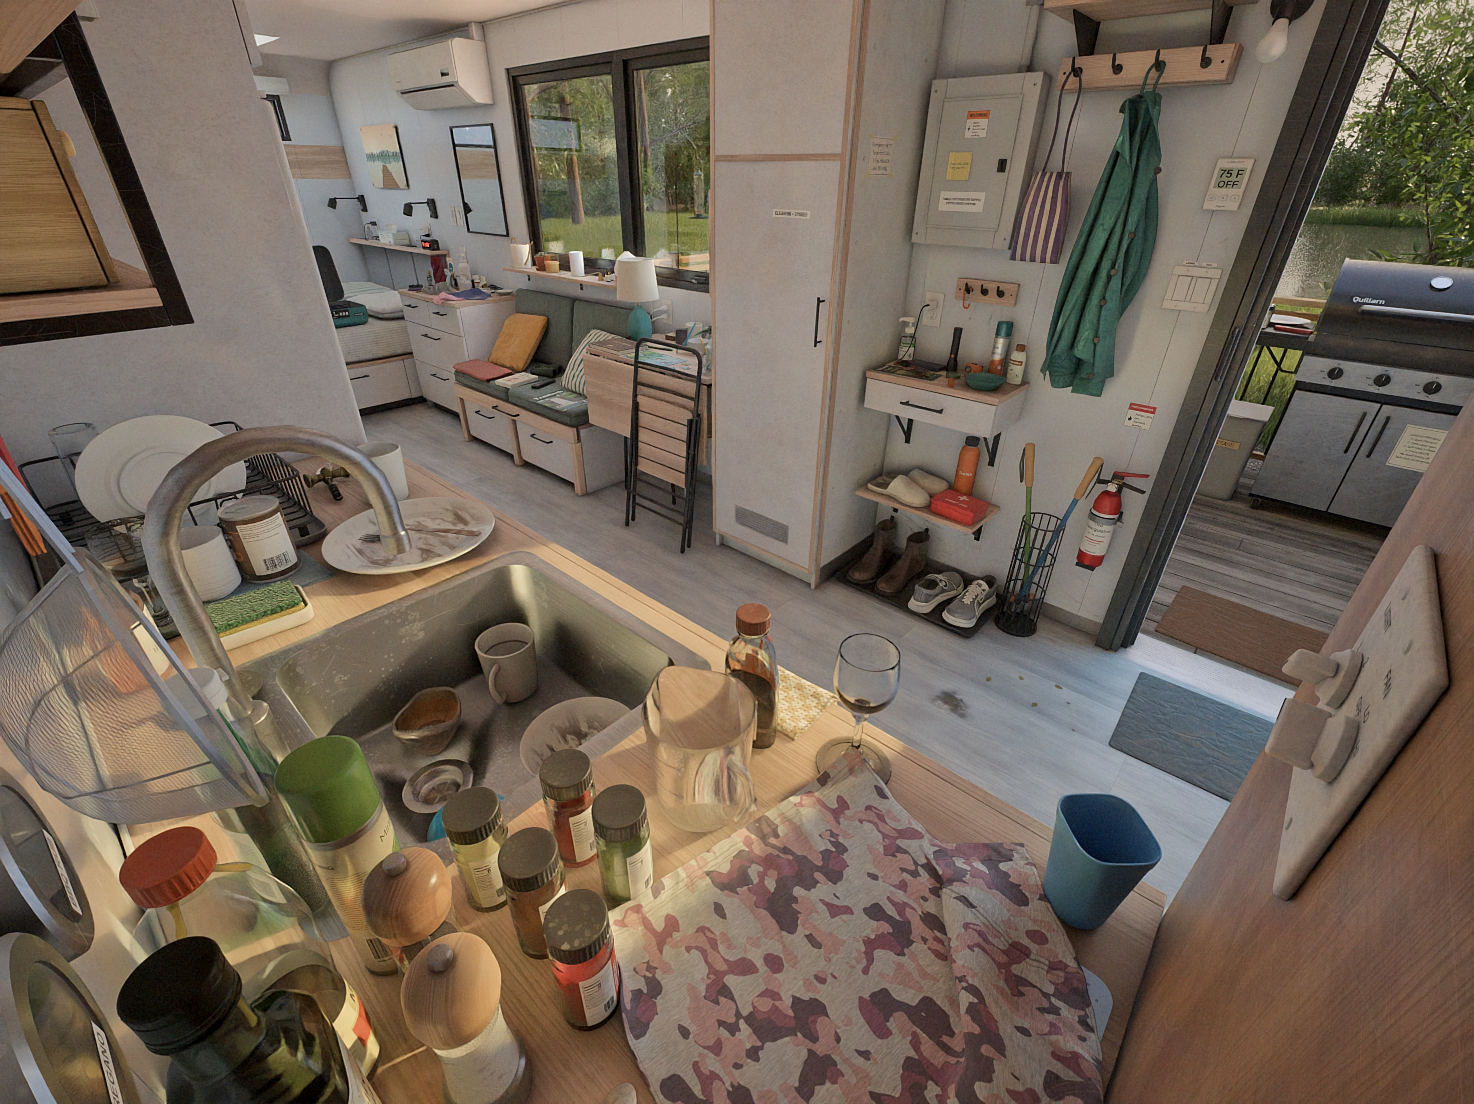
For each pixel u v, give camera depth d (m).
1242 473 3.481
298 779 0.398
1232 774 1.821
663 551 2.881
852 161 1.880
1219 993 0.290
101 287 0.643
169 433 0.942
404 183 4.470
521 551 1.042
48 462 1.089
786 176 2.010
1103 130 1.823
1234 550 2.945
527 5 3.019
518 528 1.114
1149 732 1.958
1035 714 2.026
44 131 0.574
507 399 3.524
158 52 1.024
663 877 0.553
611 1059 0.446
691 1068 0.440
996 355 2.181
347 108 4.661
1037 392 2.203
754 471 2.576
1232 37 1.586
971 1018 0.441
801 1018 0.464
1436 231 3.923
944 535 2.652
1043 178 1.853
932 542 2.703
